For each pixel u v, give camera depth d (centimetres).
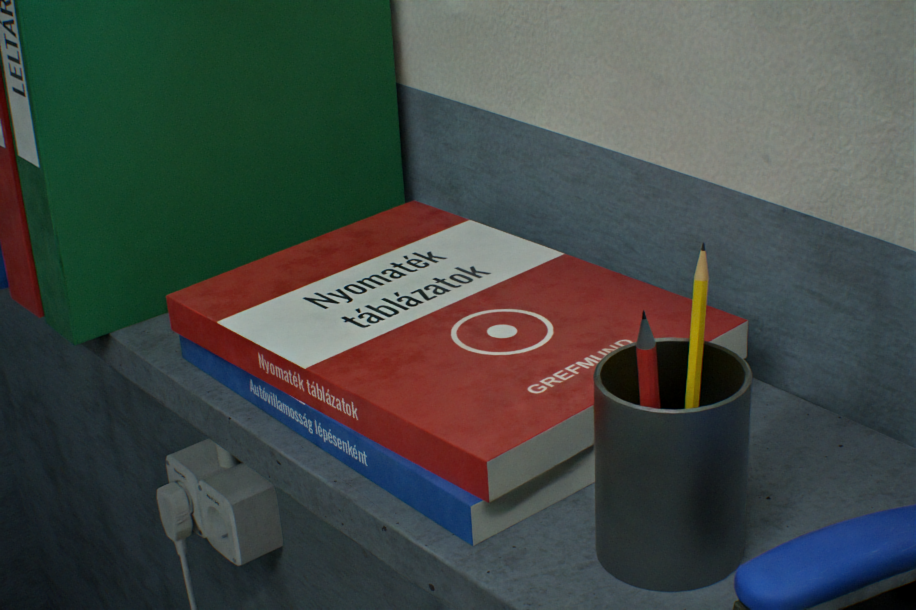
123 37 93.1
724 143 86.3
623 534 69.8
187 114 98.0
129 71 94.2
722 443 66.9
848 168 79.5
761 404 85.8
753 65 82.5
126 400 176.6
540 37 96.1
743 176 86.0
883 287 80.2
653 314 86.1
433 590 75.4
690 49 85.9
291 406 85.3
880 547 62.6
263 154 103.0
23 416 213.5
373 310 88.8
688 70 86.6
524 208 103.5
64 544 218.5
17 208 99.0
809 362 86.6
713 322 84.7
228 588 170.6
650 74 89.3
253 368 87.0
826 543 62.7
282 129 103.3
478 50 101.7
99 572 209.0
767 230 85.9
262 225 104.9
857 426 82.8
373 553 79.3
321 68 103.7
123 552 197.0
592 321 85.7
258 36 99.6
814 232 83.0
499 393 78.6
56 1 89.3
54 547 223.5
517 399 77.9
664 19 86.8
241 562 151.1
